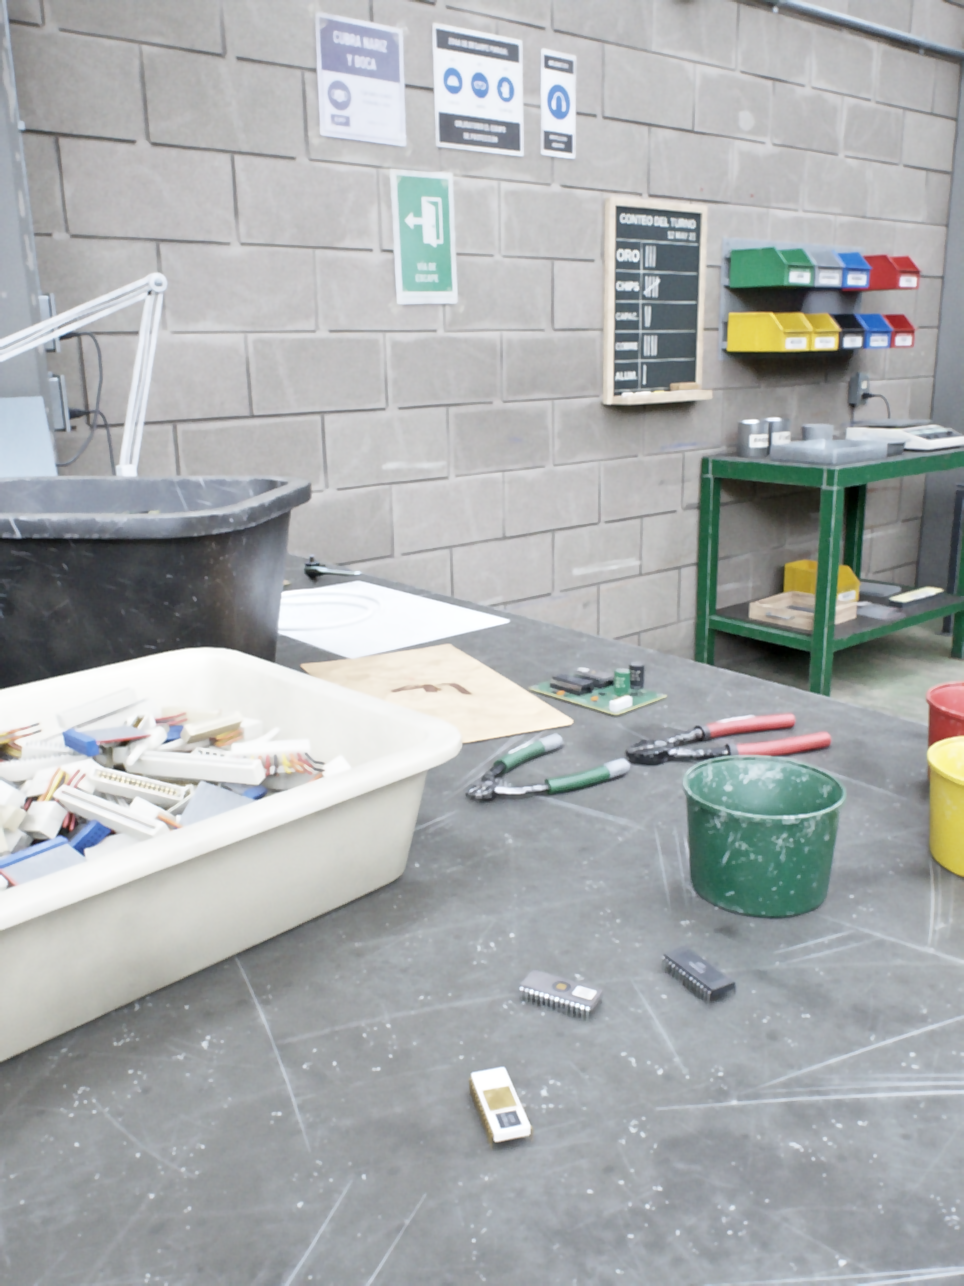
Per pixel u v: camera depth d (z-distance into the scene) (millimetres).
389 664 1020
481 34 2809
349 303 2718
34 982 450
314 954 533
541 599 3341
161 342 2436
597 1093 430
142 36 2287
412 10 2673
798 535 4128
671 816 681
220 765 560
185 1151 403
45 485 1070
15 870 478
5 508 1066
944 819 598
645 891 588
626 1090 431
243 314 2548
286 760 590
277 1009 489
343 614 1222
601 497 3416
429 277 2850
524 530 3237
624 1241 358
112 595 841
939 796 600
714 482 3659
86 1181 389
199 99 2387
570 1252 354
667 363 3462
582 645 1076
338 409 2757
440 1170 391
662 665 1003
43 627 863
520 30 2887
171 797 562
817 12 3579
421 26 2697
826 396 4073
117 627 852
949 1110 416
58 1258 356
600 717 866
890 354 4285
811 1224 364
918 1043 456
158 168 2359
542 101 2973
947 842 599
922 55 4049
